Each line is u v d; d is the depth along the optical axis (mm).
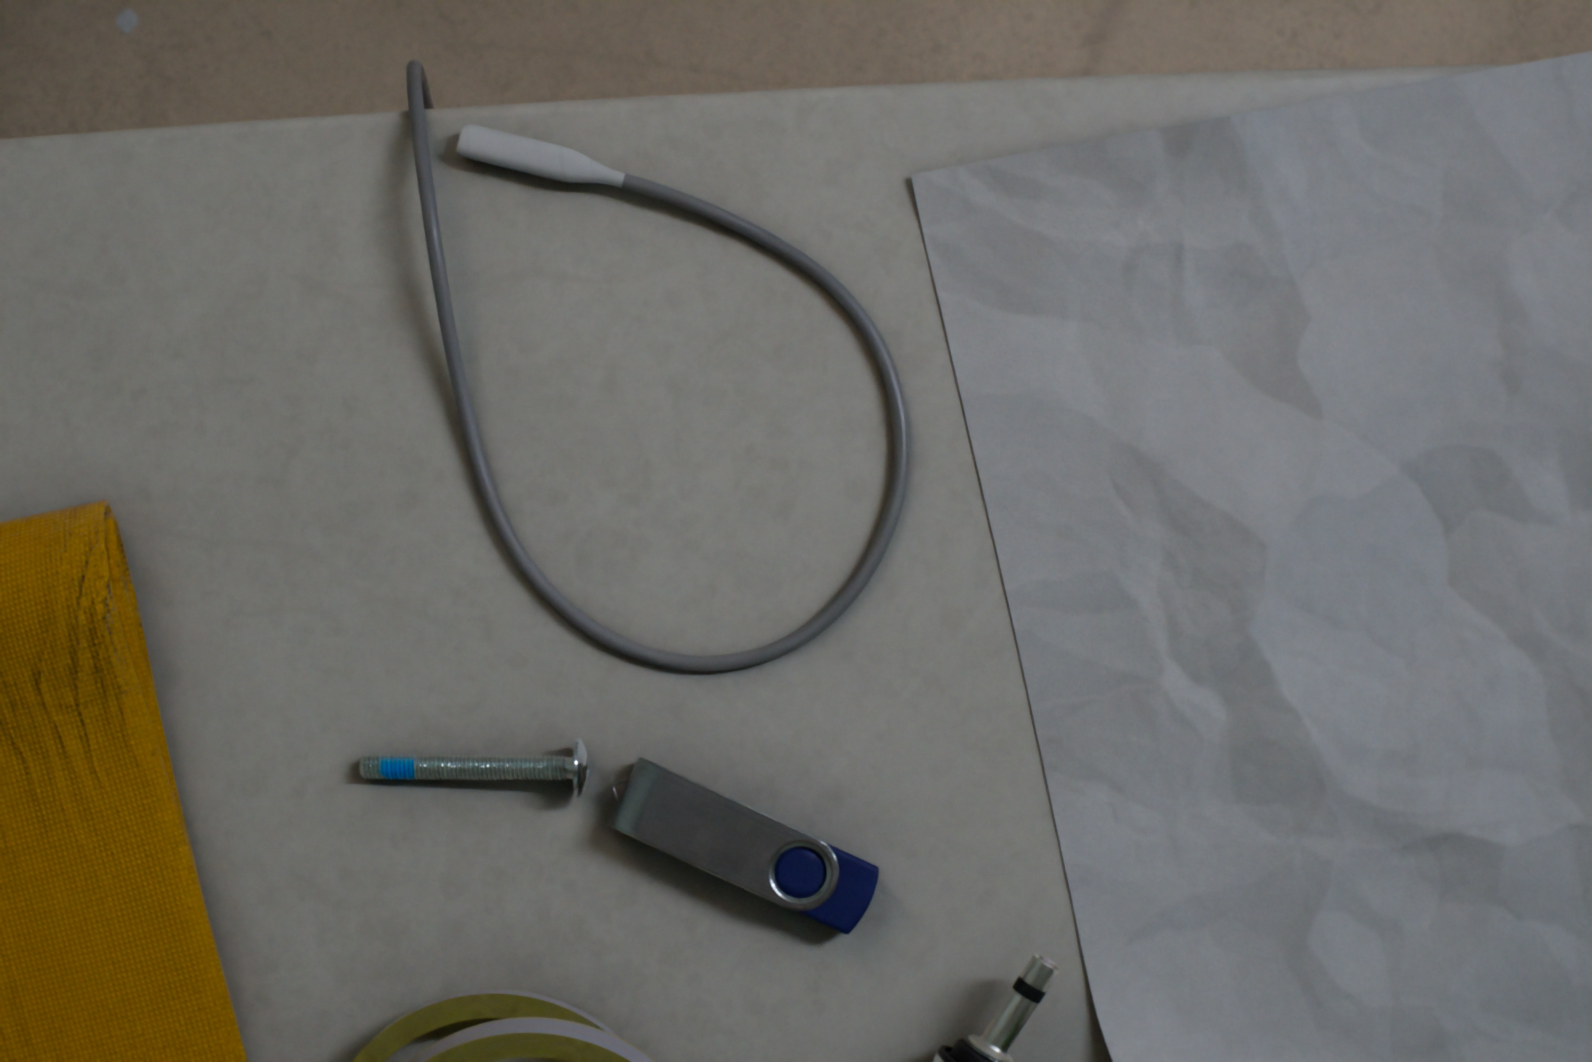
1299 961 634
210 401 646
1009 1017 614
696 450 646
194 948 625
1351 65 1583
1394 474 646
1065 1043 632
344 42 1579
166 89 1575
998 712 640
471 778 632
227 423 646
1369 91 654
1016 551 644
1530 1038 632
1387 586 643
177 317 649
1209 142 653
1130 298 651
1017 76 1580
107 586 620
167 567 642
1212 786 638
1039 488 646
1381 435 647
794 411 648
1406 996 633
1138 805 638
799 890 625
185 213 651
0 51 1576
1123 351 649
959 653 642
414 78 662
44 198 651
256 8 1580
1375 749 639
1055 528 645
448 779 637
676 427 647
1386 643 641
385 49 1578
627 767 638
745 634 642
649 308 650
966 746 639
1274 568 643
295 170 653
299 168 653
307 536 643
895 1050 632
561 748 638
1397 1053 632
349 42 1579
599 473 646
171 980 624
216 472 645
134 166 652
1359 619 642
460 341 649
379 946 633
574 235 652
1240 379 648
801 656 641
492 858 636
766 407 648
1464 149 655
